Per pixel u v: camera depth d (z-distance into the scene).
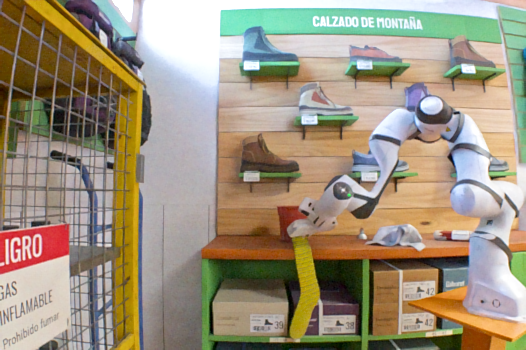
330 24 1.587
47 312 0.383
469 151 0.854
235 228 1.526
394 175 1.386
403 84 1.553
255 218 1.527
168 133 1.601
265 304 1.148
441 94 1.541
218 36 1.634
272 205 1.529
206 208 1.562
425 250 1.119
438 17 1.570
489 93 1.532
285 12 1.602
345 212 1.512
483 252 0.785
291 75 1.575
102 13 1.057
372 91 1.556
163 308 1.529
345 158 1.534
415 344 1.157
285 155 1.546
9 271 0.321
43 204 0.934
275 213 1.525
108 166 1.251
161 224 1.564
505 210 0.782
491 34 1.552
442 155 1.516
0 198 0.321
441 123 0.908
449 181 1.505
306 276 1.120
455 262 1.239
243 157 1.452
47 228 0.396
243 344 1.255
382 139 0.998
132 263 0.669
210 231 1.552
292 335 1.105
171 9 1.659
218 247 1.179
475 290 0.784
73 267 0.495
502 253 0.762
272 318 1.145
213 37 1.635
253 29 1.492
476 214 0.783
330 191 0.942
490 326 0.669
